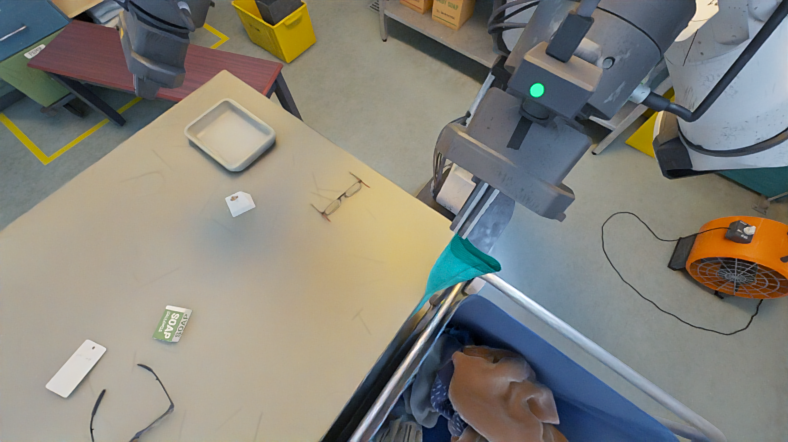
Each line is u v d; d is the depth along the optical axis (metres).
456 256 0.307
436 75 1.997
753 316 1.398
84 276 0.611
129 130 1.802
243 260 0.626
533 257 1.509
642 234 1.562
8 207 1.598
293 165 0.718
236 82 0.822
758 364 1.324
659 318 1.398
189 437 0.505
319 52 2.075
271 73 1.373
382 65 2.030
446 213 1.416
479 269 0.320
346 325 0.577
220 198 0.682
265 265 0.622
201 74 1.368
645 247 1.534
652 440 0.588
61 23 1.511
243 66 1.390
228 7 2.258
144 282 0.607
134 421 0.514
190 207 0.673
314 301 0.594
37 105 1.873
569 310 1.409
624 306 1.418
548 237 1.552
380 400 0.560
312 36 2.043
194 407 0.522
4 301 0.590
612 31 0.160
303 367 0.548
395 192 0.691
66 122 1.823
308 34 2.007
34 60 1.396
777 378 1.303
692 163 0.312
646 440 0.602
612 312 1.407
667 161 0.326
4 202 1.609
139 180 0.699
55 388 0.521
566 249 1.527
